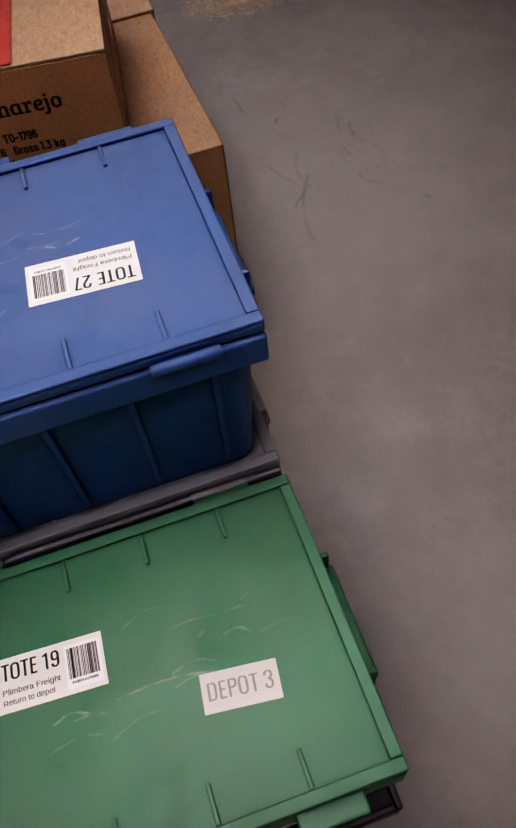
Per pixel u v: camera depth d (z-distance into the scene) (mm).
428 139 1607
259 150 1641
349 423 1227
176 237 681
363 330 1332
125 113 1042
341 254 1442
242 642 689
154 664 685
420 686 988
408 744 950
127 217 702
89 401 616
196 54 1875
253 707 656
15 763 649
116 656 693
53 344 623
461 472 1157
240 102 1746
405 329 1324
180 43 1910
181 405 678
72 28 915
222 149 1050
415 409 1229
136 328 624
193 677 675
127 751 646
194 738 646
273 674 669
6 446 644
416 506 1133
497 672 988
